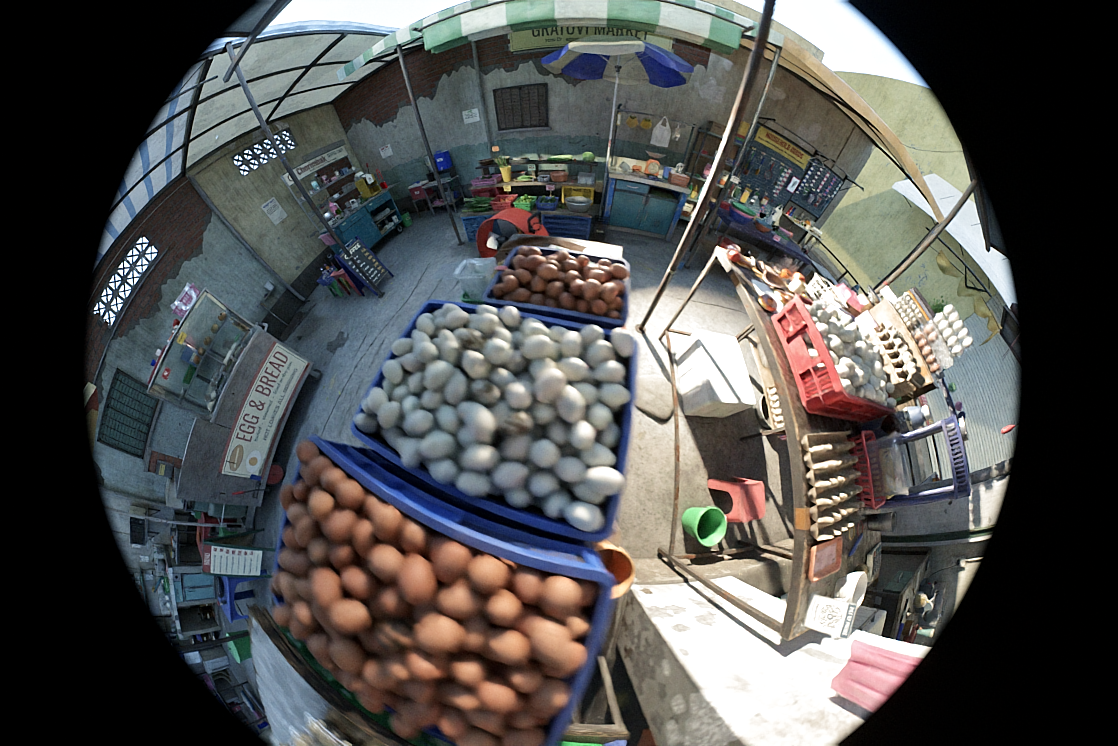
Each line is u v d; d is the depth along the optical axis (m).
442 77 1.229
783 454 1.062
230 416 0.541
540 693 0.079
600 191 2.858
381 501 0.211
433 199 3.234
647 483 1.094
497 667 0.115
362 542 0.157
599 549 0.581
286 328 1.962
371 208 2.130
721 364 1.104
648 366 1.479
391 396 0.388
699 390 1.146
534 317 0.462
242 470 0.573
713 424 1.240
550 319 0.458
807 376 0.402
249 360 0.713
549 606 0.142
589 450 0.315
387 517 0.178
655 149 2.013
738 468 1.071
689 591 0.520
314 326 1.889
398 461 0.311
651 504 1.031
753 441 1.147
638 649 0.349
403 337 0.451
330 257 1.556
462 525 0.241
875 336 0.309
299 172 1.026
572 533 0.262
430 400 0.337
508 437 0.321
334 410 1.325
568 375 0.362
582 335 0.409
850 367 0.261
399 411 0.334
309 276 2.237
